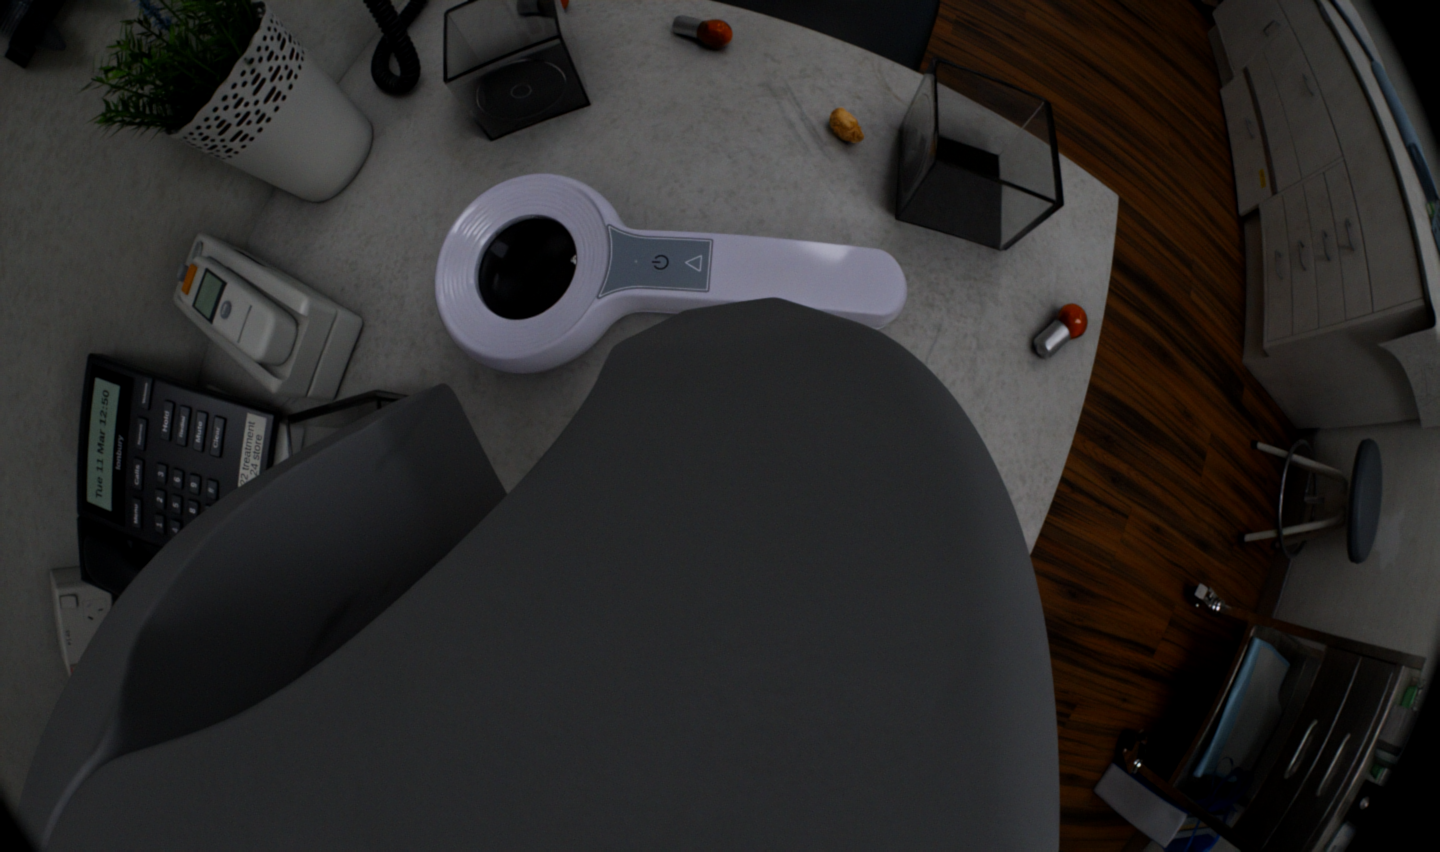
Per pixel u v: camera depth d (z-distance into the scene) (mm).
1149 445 922
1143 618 881
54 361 158
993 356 280
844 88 302
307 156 269
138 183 194
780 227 297
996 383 279
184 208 252
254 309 232
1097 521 924
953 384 281
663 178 306
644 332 62
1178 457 908
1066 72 1014
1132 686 863
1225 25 774
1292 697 472
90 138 128
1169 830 482
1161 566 889
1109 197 280
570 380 300
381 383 311
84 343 188
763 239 256
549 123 317
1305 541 652
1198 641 843
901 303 250
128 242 207
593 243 269
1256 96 705
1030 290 281
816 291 252
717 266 257
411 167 324
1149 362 937
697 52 313
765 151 302
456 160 321
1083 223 280
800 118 302
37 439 147
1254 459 866
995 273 284
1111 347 952
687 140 307
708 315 65
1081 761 857
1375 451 355
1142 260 957
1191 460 901
